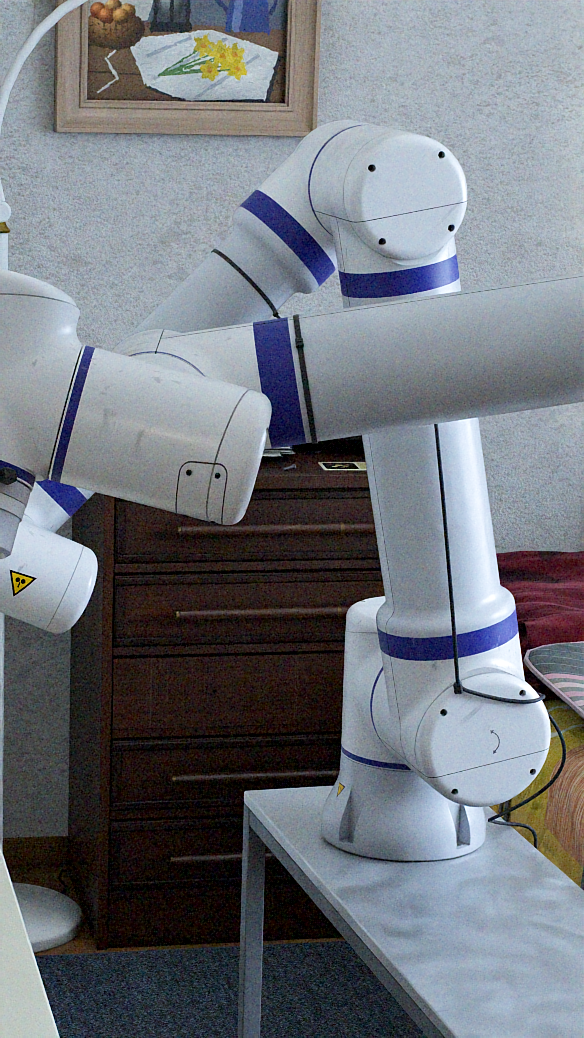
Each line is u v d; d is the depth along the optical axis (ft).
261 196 9.783
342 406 6.606
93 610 14.872
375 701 10.143
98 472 6.171
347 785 10.498
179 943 15.033
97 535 14.670
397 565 9.696
